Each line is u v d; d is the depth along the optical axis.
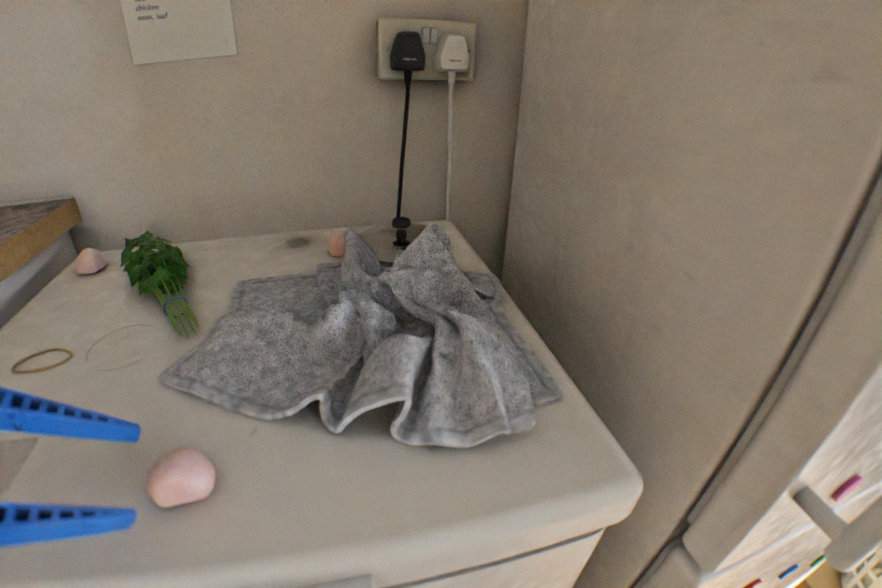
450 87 0.594
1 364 0.312
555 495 0.248
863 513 0.232
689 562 0.364
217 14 0.500
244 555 0.203
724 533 0.315
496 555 0.244
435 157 0.695
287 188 0.654
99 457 0.245
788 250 0.250
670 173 0.349
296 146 0.624
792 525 0.343
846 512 0.430
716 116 0.292
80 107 0.502
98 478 0.231
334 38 0.560
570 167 0.509
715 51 0.281
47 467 0.232
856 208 0.207
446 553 0.226
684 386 0.358
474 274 0.475
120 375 0.316
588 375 0.520
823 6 0.201
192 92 0.541
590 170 0.469
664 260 0.371
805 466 0.252
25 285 0.457
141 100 0.524
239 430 0.280
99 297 0.420
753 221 0.275
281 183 0.647
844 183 0.209
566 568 0.309
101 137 0.530
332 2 0.534
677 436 0.370
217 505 0.227
